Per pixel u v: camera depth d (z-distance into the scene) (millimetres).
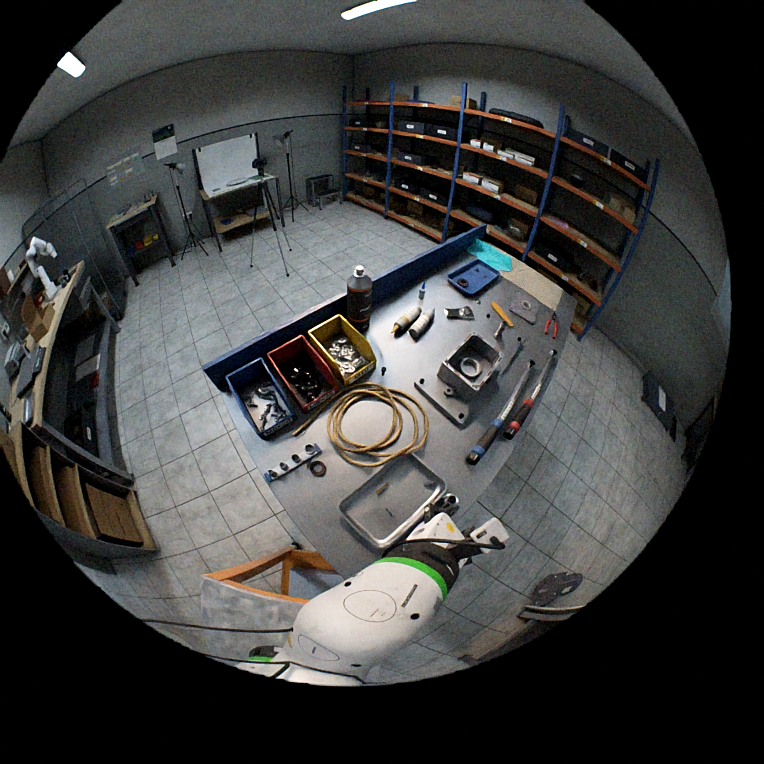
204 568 589
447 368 580
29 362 409
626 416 1062
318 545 330
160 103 1642
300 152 3427
